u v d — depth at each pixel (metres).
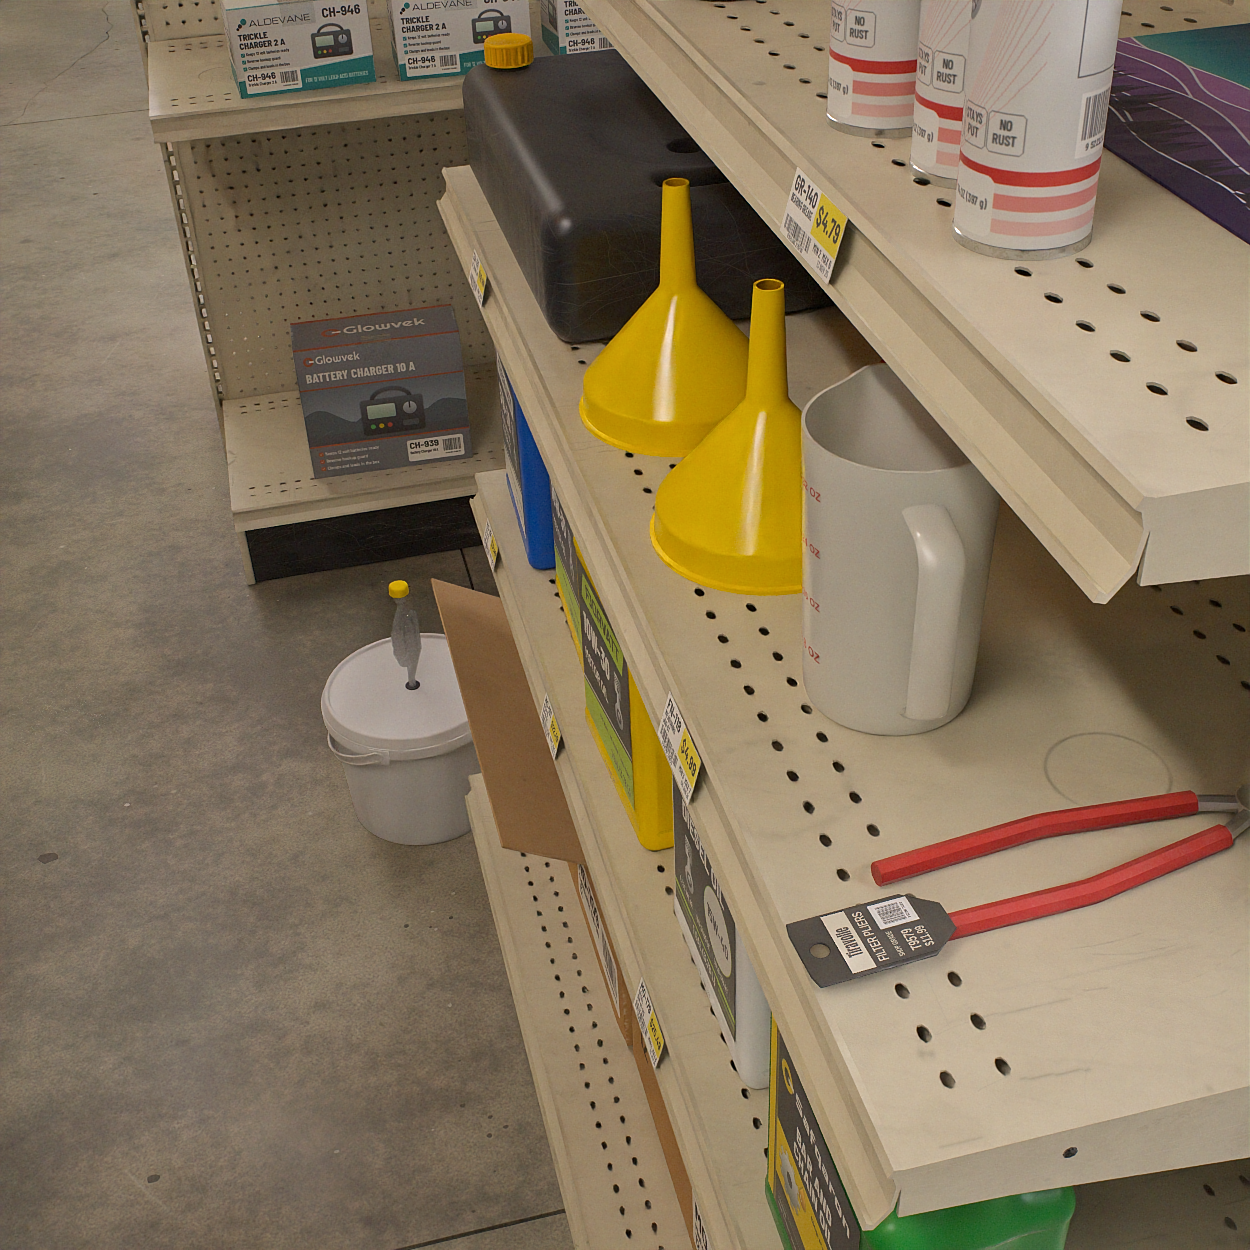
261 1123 1.833
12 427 3.247
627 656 0.983
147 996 1.996
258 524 2.647
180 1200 1.755
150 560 2.819
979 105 0.600
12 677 2.552
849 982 0.723
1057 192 0.605
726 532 0.970
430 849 2.192
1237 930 0.739
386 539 2.756
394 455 2.705
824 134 0.747
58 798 2.309
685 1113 1.125
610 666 1.279
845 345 1.249
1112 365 0.546
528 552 1.642
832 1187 0.847
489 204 1.466
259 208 2.770
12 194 4.351
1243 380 0.533
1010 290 0.598
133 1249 1.708
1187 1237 1.004
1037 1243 0.804
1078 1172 0.675
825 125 0.757
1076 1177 0.676
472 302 2.964
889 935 0.726
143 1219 1.737
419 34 2.340
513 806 1.549
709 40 0.879
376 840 2.211
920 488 0.764
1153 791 0.818
